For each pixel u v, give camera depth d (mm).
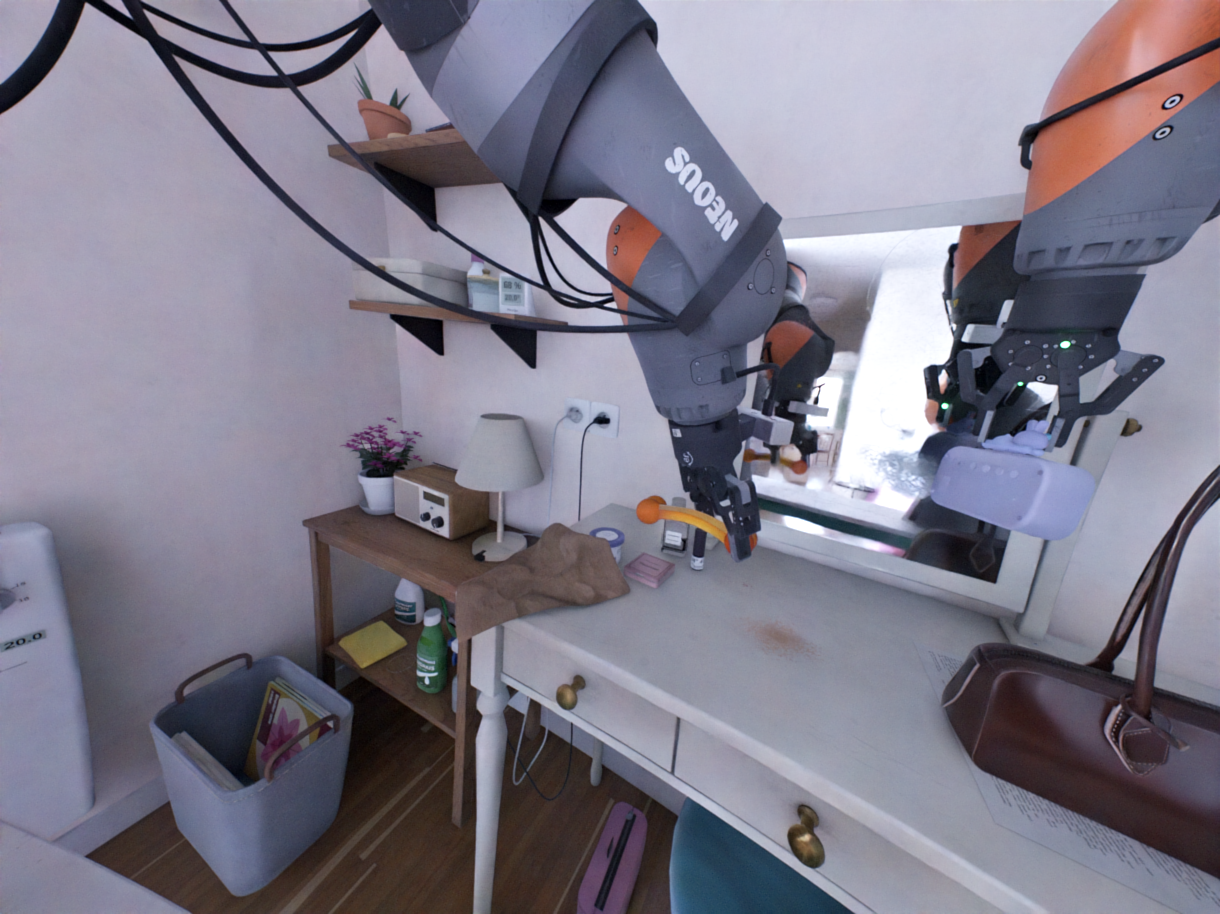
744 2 737
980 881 367
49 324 826
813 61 704
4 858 331
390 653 1220
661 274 338
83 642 933
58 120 811
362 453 1190
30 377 821
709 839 635
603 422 974
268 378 1068
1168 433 602
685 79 795
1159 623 392
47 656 841
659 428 939
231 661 1087
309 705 1076
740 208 301
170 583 1007
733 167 304
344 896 934
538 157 277
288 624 1217
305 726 1064
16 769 853
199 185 936
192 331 955
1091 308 424
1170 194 383
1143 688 399
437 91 278
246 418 1048
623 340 943
